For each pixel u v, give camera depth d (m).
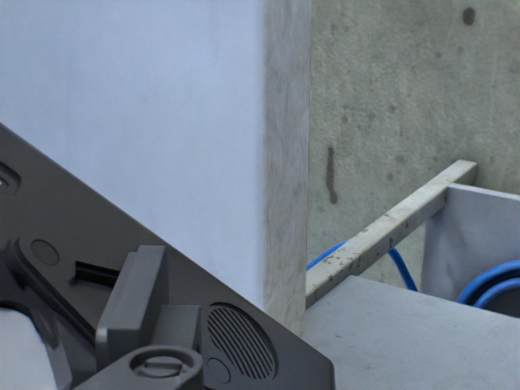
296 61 0.351
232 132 0.347
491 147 1.087
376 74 1.140
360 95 1.161
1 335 0.168
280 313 0.382
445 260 1.054
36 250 0.180
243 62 0.334
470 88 1.078
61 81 0.388
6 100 0.411
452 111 1.100
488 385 0.659
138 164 0.379
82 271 0.189
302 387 0.226
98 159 0.391
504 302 1.030
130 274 0.155
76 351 0.172
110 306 0.145
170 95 0.358
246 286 0.367
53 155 0.405
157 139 0.369
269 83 0.337
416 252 1.188
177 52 0.349
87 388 0.122
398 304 0.778
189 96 0.353
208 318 0.219
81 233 0.205
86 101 0.384
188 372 0.127
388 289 0.805
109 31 0.365
